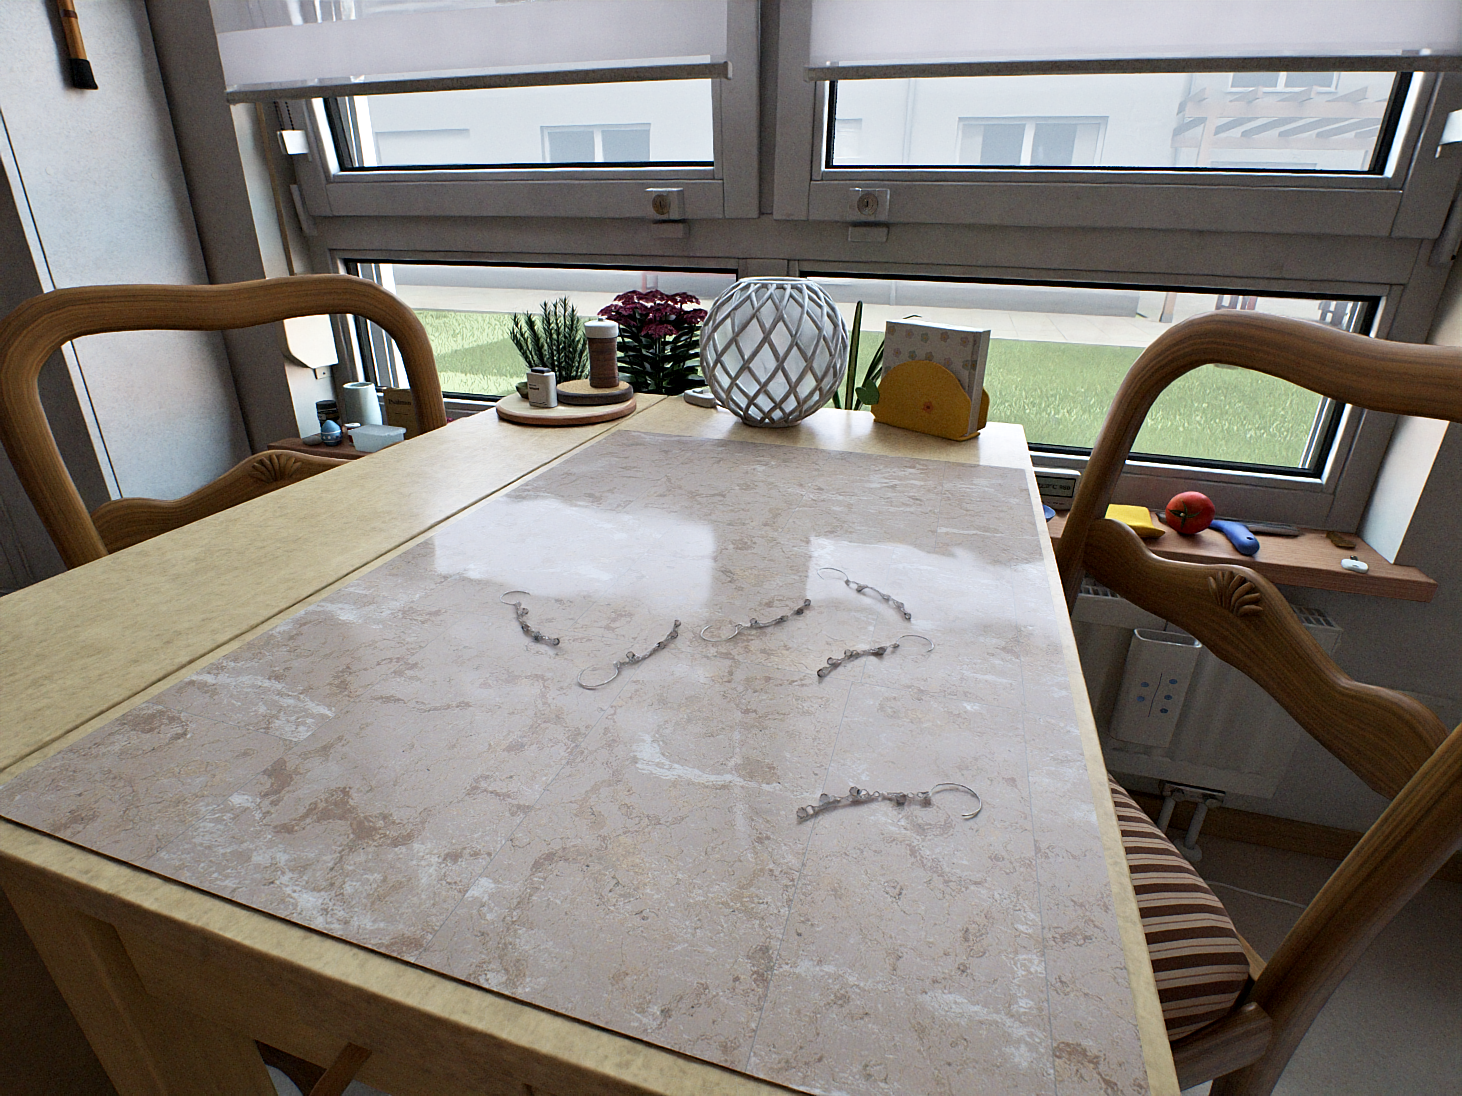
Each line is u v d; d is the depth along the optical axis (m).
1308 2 0.892
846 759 0.352
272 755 0.346
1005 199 1.100
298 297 0.936
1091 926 0.268
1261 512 1.179
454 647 0.438
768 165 1.196
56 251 1.188
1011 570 0.549
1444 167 0.936
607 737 0.364
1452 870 1.173
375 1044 0.257
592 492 0.693
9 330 0.731
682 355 1.223
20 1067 0.534
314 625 0.459
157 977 0.343
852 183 1.153
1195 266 1.078
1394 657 1.091
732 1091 0.215
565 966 0.250
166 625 0.457
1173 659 1.050
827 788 0.333
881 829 0.311
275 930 0.261
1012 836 0.308
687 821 0.313
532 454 0.807
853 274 1.247
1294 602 1.104
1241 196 1.014
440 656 0.429
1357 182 0.974
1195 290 1.111
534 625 0.464
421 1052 0.249
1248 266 1.059
